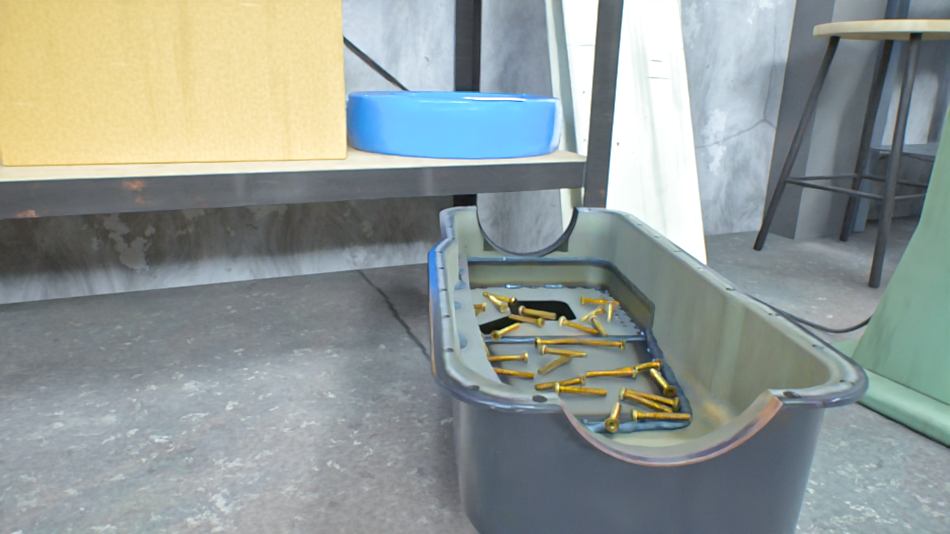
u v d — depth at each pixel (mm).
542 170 804
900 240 1547
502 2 1185
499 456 352
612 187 997
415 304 1038
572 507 353
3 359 810
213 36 683
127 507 548
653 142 1031
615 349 619
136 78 668
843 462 642
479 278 782
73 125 661
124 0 647
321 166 712
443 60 1170
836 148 1500
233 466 608
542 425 337
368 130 823
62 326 915
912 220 1775
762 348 445
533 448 342
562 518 354
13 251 981
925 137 1774
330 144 756
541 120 828
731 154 1508
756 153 1538
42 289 1010
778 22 1458
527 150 826
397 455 632
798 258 1367
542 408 316
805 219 1523
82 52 646
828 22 1396
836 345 867
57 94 648
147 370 792
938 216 738
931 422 684
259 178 670
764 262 1331
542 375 562
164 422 679
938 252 736
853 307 1081
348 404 725
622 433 476
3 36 620
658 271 624
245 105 713
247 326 933
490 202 1286
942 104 1765
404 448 644
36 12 624
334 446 644
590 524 357
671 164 1043
